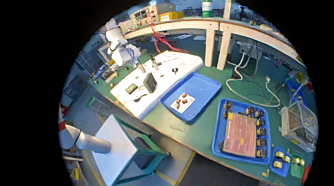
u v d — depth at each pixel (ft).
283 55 1.056
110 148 1.435
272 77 1.780
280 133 1.150
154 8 1.045
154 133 4.010
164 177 3.168
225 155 1.055
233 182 2.834
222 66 1.813
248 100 1.468
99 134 1.614
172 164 3.375
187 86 1.730
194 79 1.809
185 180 3.061
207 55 1.736
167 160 3.456
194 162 3.331
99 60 8.765
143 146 2.717
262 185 2.567
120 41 0.783
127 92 1.643
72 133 0.676
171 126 1.397
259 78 1.756
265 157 0.929
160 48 2.990
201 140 1.263
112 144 1.477
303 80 1.571
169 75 1.804
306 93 1.489
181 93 1.660
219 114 1.392
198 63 1.899
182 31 1.809
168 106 1.553
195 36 3.472
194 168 3.231
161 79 1.771
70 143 0.616
